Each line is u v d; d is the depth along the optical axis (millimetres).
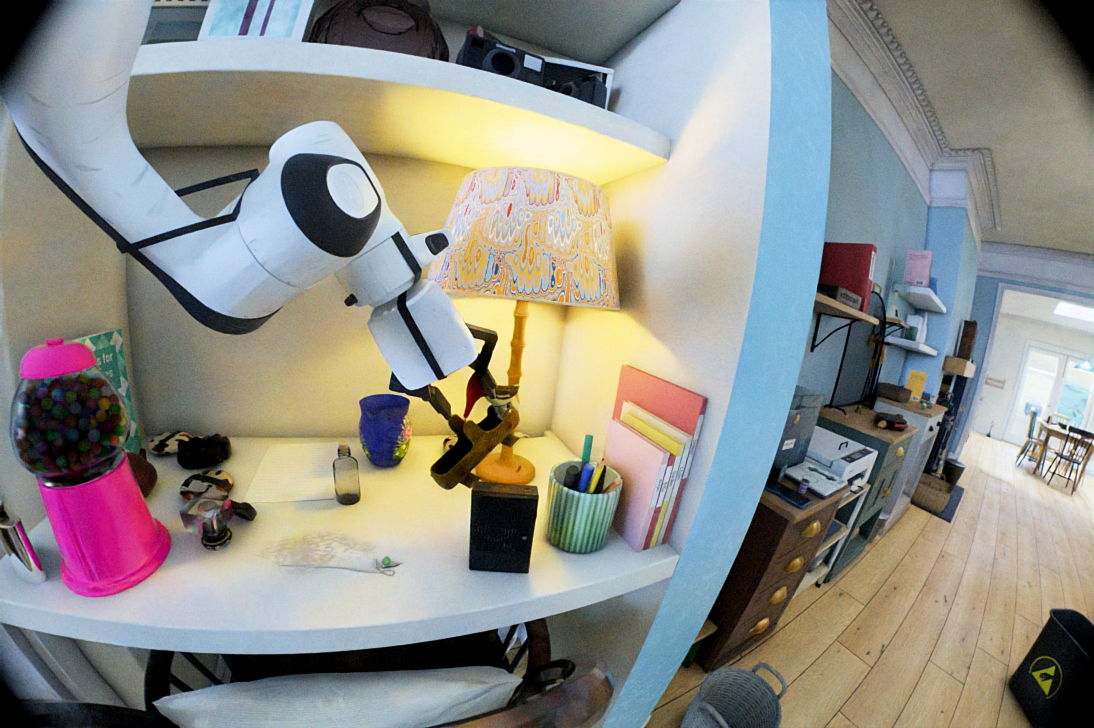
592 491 438
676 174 487
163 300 471
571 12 496
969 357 1945
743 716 690
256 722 200
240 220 183
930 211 1803
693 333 472
